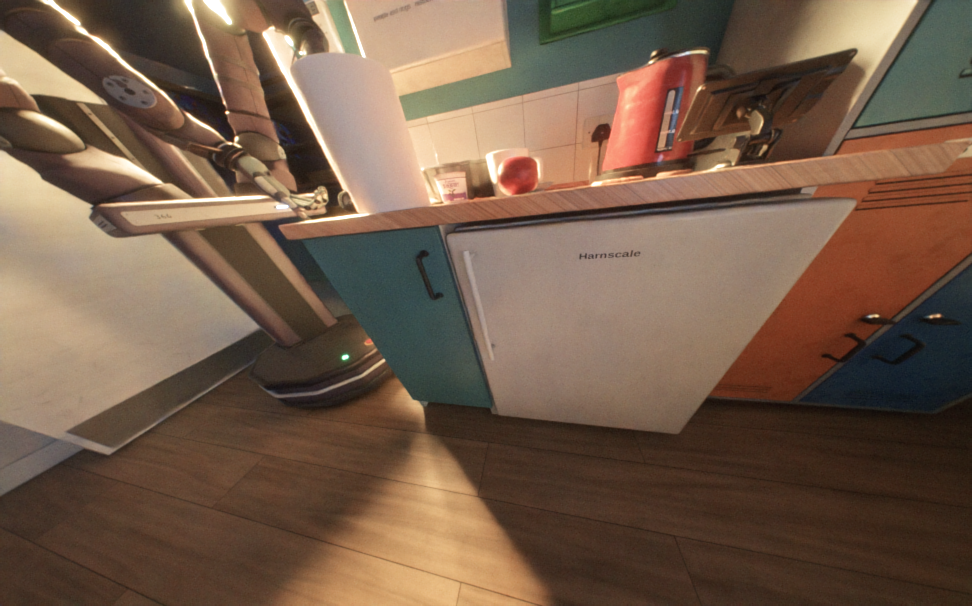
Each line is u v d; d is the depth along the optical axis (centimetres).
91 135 58.5
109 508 69.4
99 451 84.6
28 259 75.1
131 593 52.1
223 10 39.1
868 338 52.3
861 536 47.3
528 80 64.3
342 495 65.3
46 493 76.0
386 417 88.1
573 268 39.4
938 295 44.3
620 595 44.1
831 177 25.1
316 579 50.7
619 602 43.3
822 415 70.2
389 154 35.7
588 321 46.0
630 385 56.3
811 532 48.6
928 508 49.8
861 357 55.6
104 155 50.4
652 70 37.3
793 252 31.9
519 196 32.0
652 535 50.9
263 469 74.9
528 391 66.1
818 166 24.7
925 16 26.6
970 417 65.0
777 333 55.5
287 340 102.3
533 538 52.7
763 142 27.4
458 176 45.0
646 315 42.7
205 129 42.4
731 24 50.4
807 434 65.8
